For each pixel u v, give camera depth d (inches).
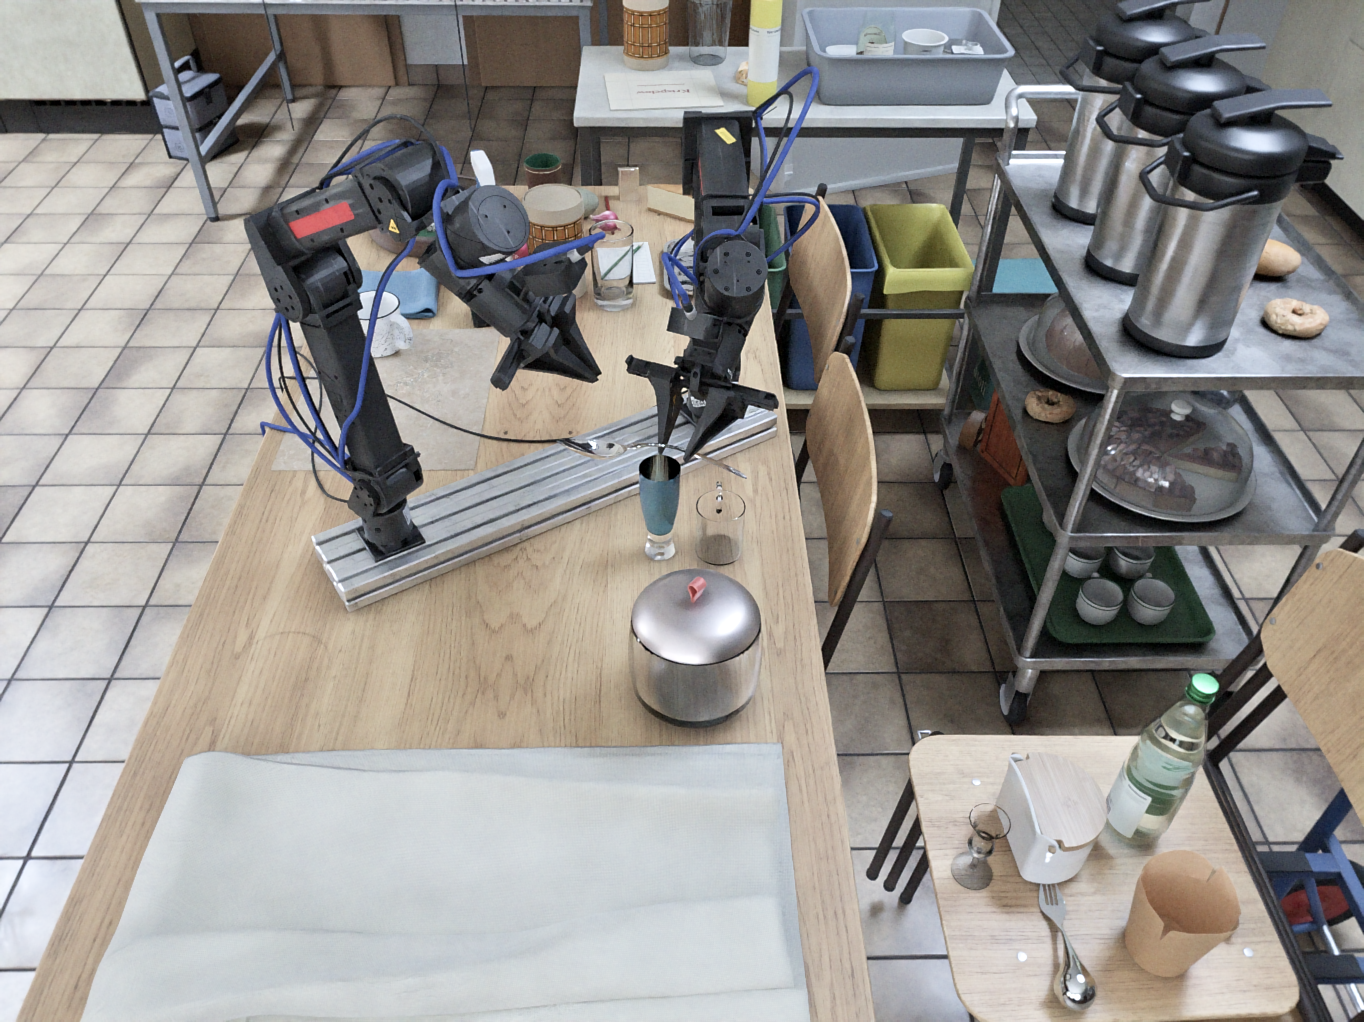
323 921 42.19
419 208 38.64
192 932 40.06
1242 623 83.05
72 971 40.95
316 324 47.12
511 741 48.90
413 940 41.24
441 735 49.09
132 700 86.52
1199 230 60.20
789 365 109.34
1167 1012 48.50
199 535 100.61
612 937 39.56
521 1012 38.51
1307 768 83.05
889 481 107.52
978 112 90.23
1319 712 51.28
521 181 155.29
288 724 49.44
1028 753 54.07
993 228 88.08
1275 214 59.63
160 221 145.25
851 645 91.64
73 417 113.53
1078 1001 47.43
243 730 49.17
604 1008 38.48
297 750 48.41
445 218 37.73
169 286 133.03
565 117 172.14
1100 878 53.29
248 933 40.12
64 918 42.49
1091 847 51.74
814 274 82.94
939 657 90.78
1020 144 91.45
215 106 157.61
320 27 173.83
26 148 161.47
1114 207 69.41
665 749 48.58
